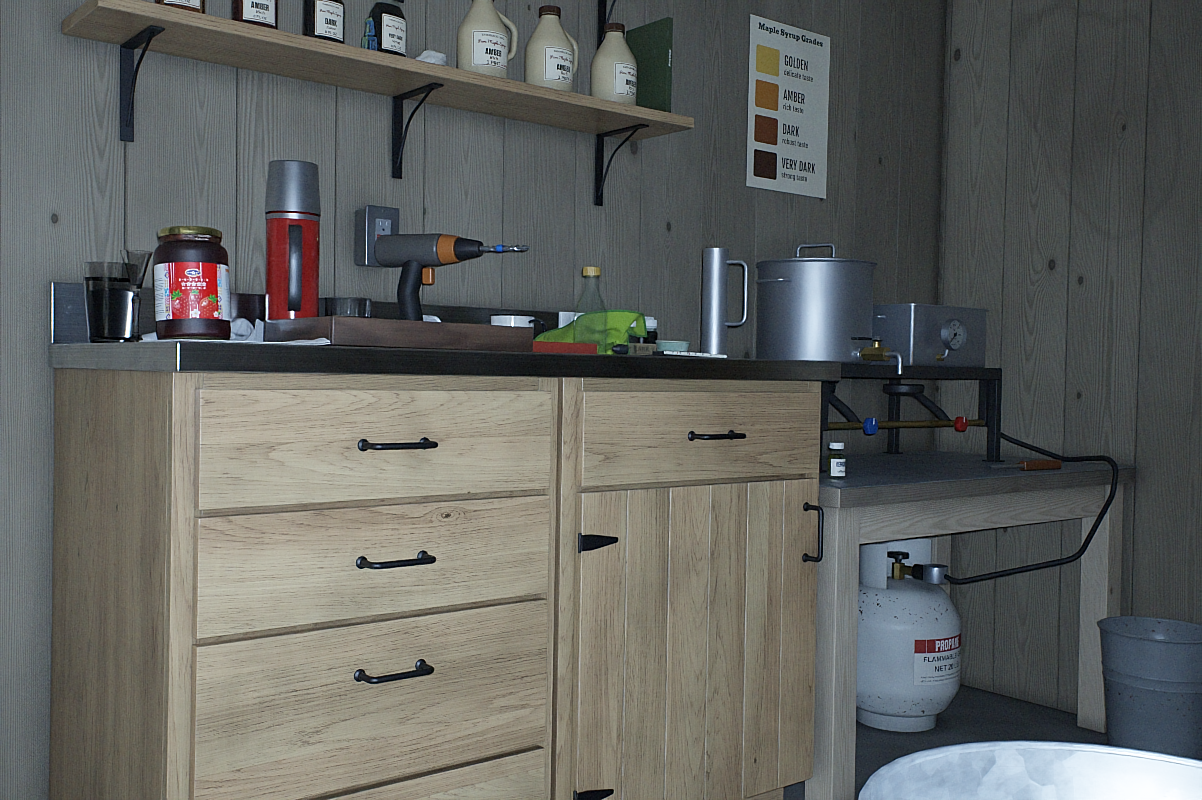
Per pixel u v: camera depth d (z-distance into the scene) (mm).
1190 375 2818
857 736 2812
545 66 2300
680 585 1973
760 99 2889
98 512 1694
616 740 1893
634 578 1908
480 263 2390
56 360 1836
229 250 2061
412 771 1656
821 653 2261
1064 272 3068
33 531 1876
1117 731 2686
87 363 1703
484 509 1719
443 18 2319
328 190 2175
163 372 1475
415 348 1620
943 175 3357
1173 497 2850
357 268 2216
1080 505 2806
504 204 2425
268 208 1994
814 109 3016
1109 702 2710
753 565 2084
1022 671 3164
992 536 3233
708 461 2006
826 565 2250
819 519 2138
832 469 2377
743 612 2071
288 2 2117
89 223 1915
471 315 2355
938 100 3349
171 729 1461
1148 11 2901
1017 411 3173
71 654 1801
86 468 1742
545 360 1756
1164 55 2870
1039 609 3124
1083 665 2923
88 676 1729
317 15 2011
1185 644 2584
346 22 2188
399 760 1642
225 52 1959
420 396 1645
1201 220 2800
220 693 1478
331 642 1571
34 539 1877
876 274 3199
